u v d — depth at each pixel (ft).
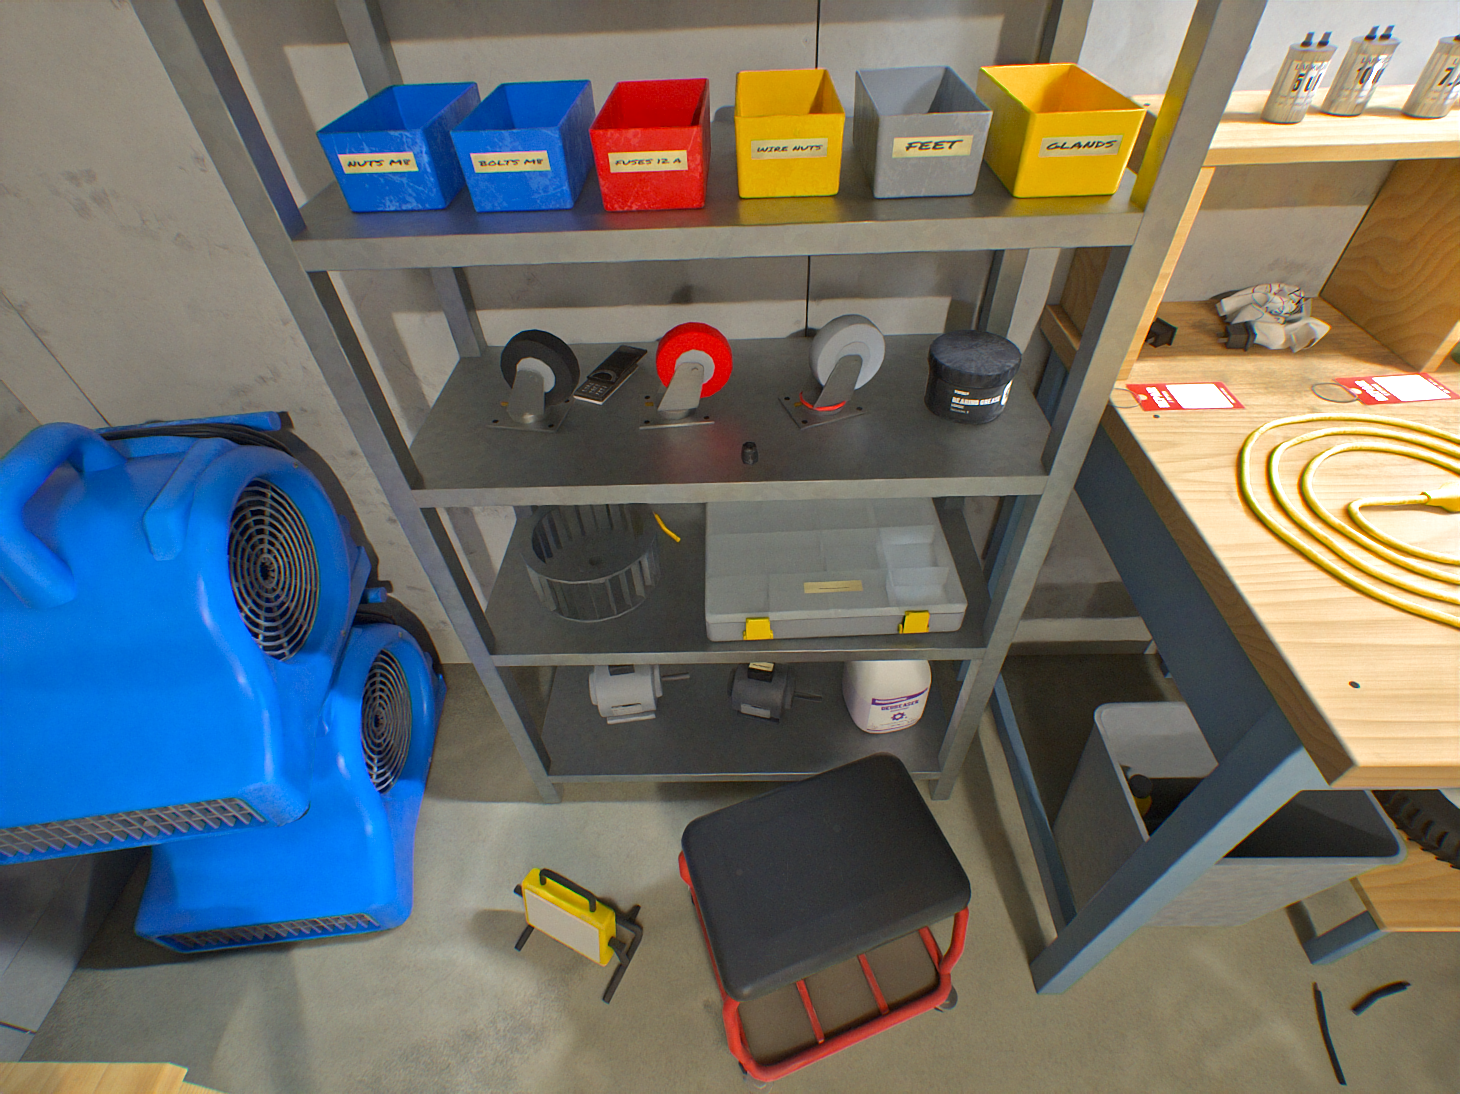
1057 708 5.142
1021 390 3.126
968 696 3.792
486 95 2.826
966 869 4.354
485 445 2.971
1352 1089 3.528
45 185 3.083
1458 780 1.732
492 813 4.721
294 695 3.276
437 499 2.807
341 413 3.924
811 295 3.413
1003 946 4.042
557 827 4.636
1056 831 4.425
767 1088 3.418
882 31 2.667
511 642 3.613
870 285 3.375
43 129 2.926
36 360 3.701
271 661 3.163
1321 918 4.087
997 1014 3.808
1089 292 3.114
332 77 2.787
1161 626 2.652
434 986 3.999
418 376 3.752
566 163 2.107
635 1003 3.904
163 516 2.799
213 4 2.624
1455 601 2.010
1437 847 3.576
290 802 3.074
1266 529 2.265
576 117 2.231
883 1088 3.597
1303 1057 3.627
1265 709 2.113
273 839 3.947
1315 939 3.886
